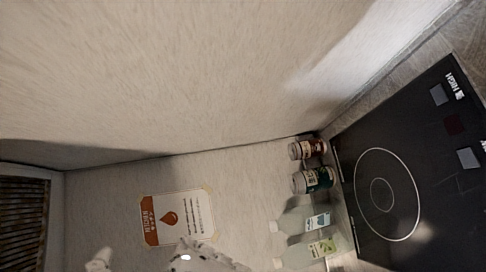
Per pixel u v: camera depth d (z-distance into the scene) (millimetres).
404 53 300
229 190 618
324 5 203
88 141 401
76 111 286
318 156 666
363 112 433
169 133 460
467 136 221
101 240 521
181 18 188
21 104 235
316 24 230
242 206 608
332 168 591
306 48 272
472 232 227
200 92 328
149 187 591
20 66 181
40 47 167
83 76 222
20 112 250
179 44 221
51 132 325
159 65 245
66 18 149
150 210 570
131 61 225
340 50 287
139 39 198
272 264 563
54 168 521
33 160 429
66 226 517
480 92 205
